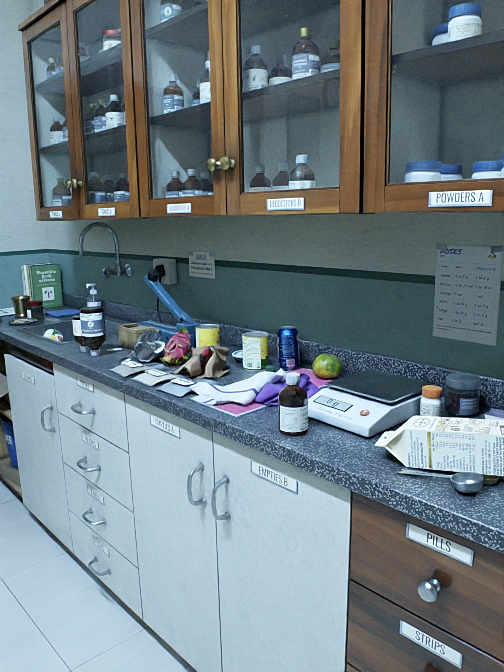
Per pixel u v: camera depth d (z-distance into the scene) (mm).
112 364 1693
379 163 1050
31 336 2126
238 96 1305
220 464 1270
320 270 1580
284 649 1206
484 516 800
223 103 1343
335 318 1568
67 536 2102
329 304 1575
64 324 2407
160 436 1450
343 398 1204
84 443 1827
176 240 2073
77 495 1952
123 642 1742
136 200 1700
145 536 1611
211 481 1309
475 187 920
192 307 2066
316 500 1055
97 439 1745
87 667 1639
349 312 1527
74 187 1935
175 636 1581
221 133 1365
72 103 1909
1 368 2744
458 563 844
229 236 1847
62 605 1917
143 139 1620
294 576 1140
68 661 1662
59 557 2201
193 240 1996
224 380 1506
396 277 1398
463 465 915
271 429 1155
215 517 1251
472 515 804
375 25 1005
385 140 1032
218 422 1215
